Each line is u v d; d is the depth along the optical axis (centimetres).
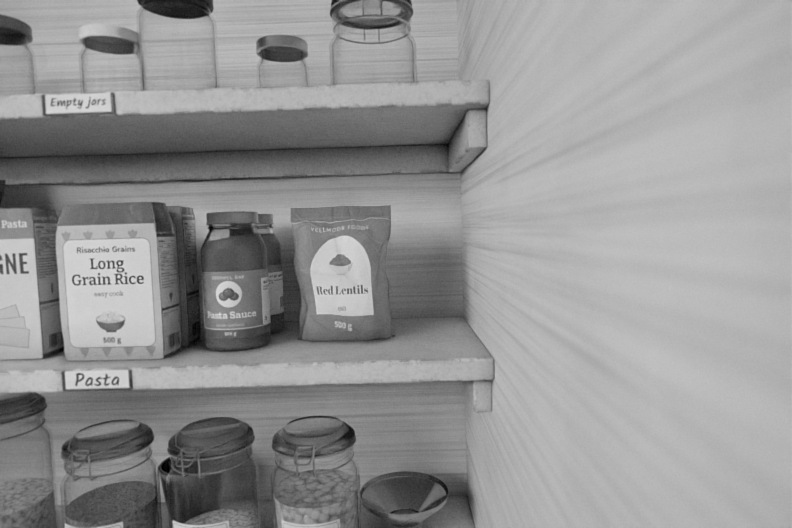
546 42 33.3
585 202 27.2
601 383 25.7
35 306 60.4
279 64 79.9
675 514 19.0
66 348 59.3
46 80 80.3
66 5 79.6
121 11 79.6
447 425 83.5
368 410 83.4
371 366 55.5
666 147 18.9
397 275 81.9
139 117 55.2
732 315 15.4
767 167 13.8
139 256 58.2
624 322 22.9
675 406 18.8
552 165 32.8
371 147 78.7
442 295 82.1
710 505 16.8
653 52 19.6
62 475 84.4
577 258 28.7
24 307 60.4
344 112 55.7
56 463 84.3
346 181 81.0
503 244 49.0
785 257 13.2
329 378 55.6
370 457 83.9
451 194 81.0
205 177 79.1
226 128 62.3
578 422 29.3
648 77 20.1
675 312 18.6
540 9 34.5
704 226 16.7
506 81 45.6
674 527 19.1
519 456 44.8
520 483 44.7
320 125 62.2
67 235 58.4
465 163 69.4
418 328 72.8
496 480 56.5
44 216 61.7
